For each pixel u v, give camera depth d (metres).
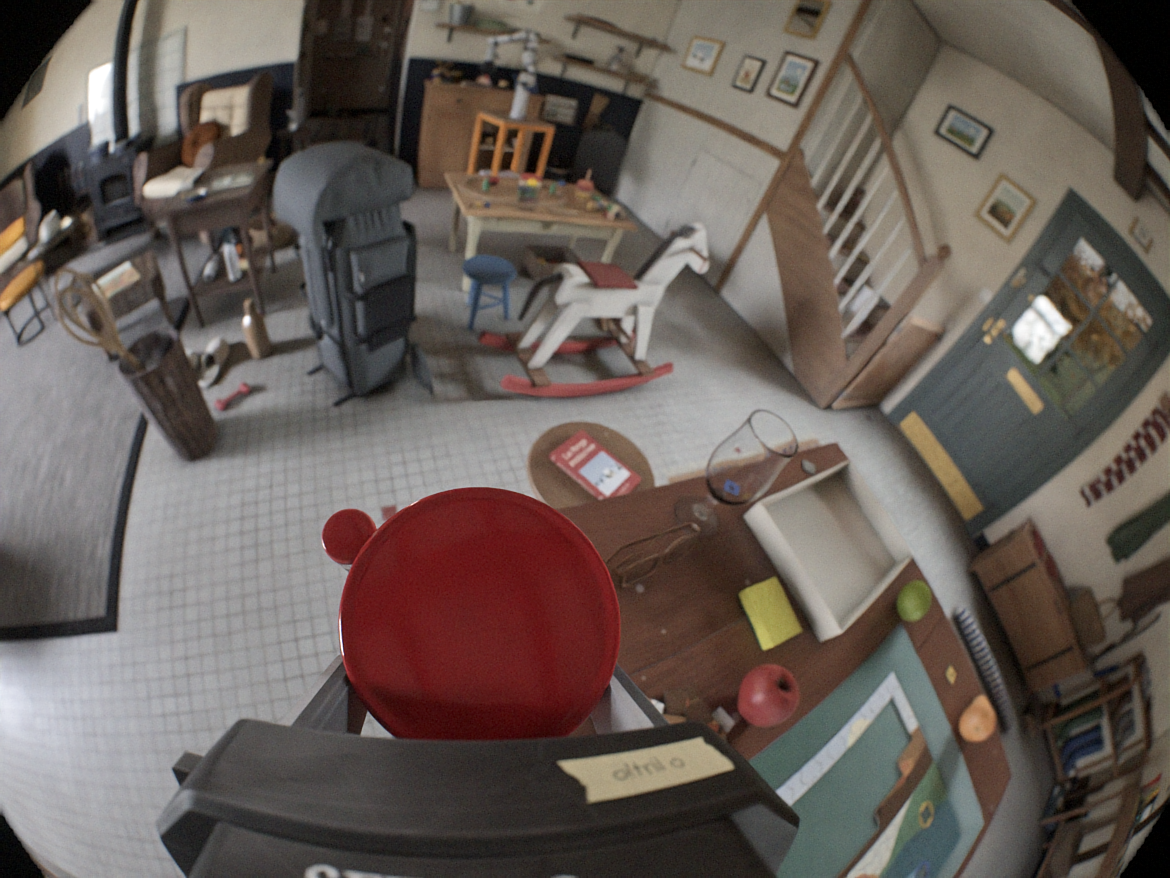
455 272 2.034
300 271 1.733
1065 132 0.748
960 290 1.870
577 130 3.016
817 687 0.436
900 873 0.276
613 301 1.462
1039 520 1.605
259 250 1.503
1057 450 1.464
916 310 2.196
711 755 0.061
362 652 0.100
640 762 0.059
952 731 0.430
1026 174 1.163
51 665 0.461
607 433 0.977
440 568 0.117
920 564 1.728
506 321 1.877
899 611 0.532
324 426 1.270
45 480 0.709
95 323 0.905
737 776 0.055
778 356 2.482
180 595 0.802
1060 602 1.262
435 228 2.307
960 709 0.458
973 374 1.932
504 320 1.878
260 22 1.208
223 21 1.017
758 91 1.962
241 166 1.185
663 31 2.354
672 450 1.664
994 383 1.809
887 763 0.382
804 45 1.525
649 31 2.337
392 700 0.096
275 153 2.120
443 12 1.784
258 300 1.415
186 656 0.724
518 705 0.103
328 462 1.199
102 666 0.575
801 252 2.133
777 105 1.893
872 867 0.285
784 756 0.371
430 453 1.334
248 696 0.743
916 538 1.842
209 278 1.282
